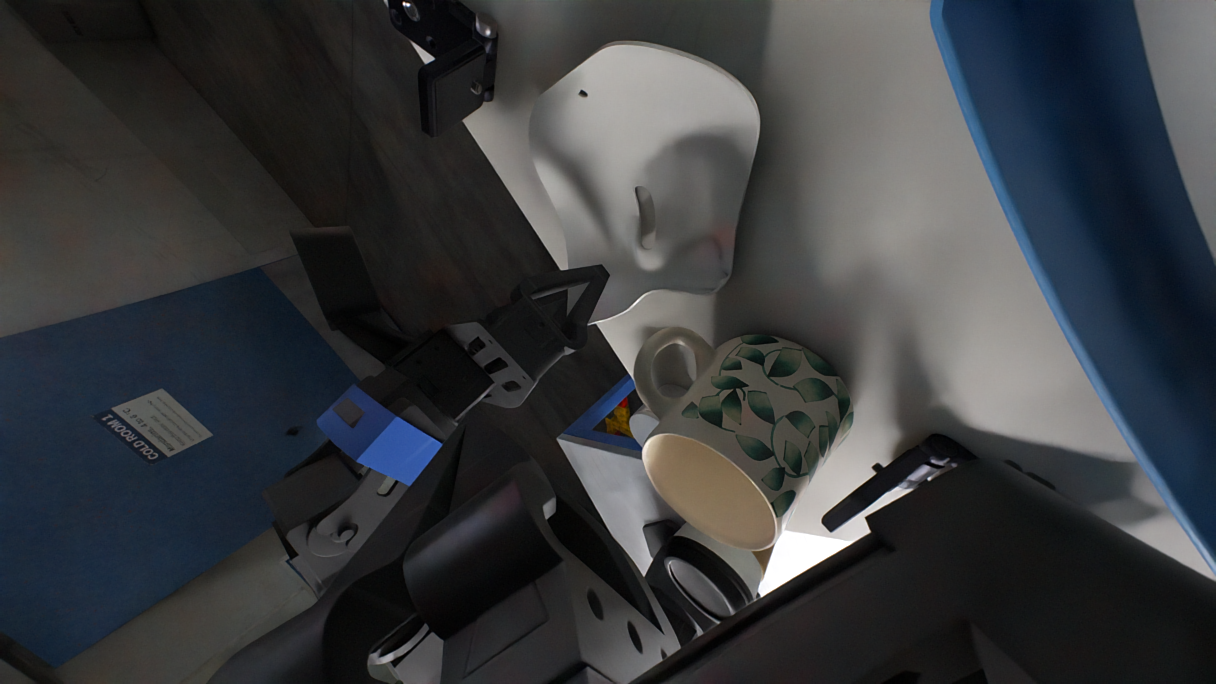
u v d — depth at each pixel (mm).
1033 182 140
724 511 260
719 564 271
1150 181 149
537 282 249
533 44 263
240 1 2404
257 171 3772
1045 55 145
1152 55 135
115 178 3348
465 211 2147
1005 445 218
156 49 3634
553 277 257
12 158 3158
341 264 220
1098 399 188
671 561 295
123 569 2927
